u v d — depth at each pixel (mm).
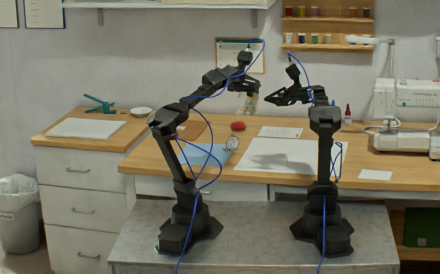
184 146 2959
